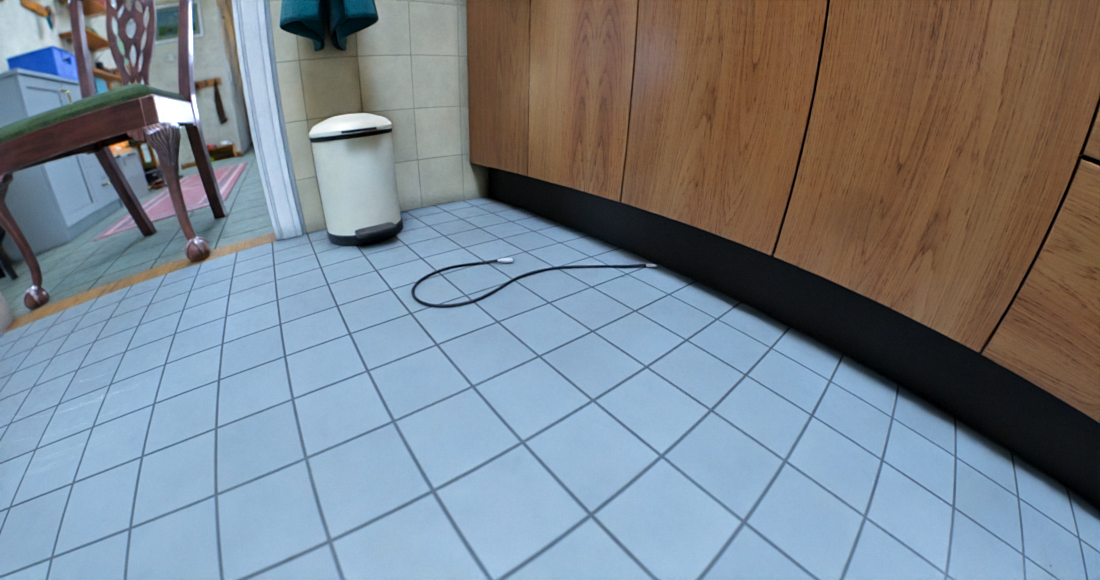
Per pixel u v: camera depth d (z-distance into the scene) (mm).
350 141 690
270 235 912
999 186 211
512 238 844
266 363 440
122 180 868
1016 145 184
